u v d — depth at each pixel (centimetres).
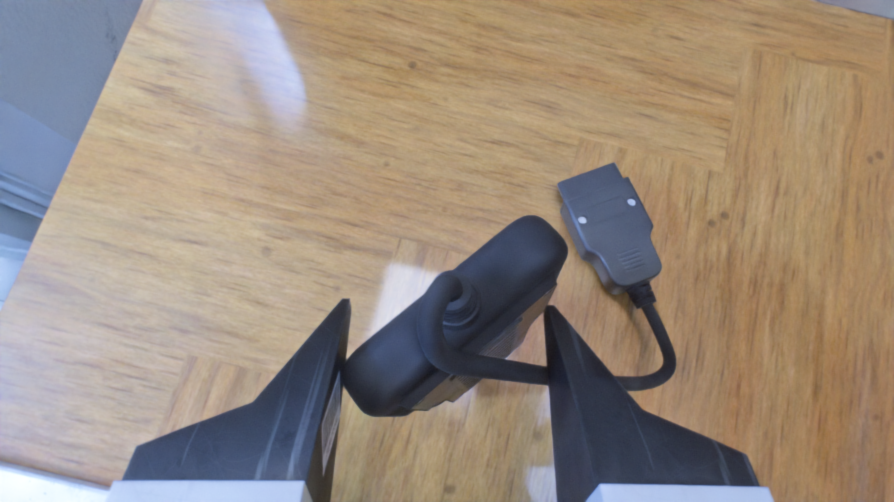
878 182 30.7
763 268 29.2
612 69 31.3
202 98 29.4
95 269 27.0
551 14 31.9
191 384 26.1
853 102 31.8
